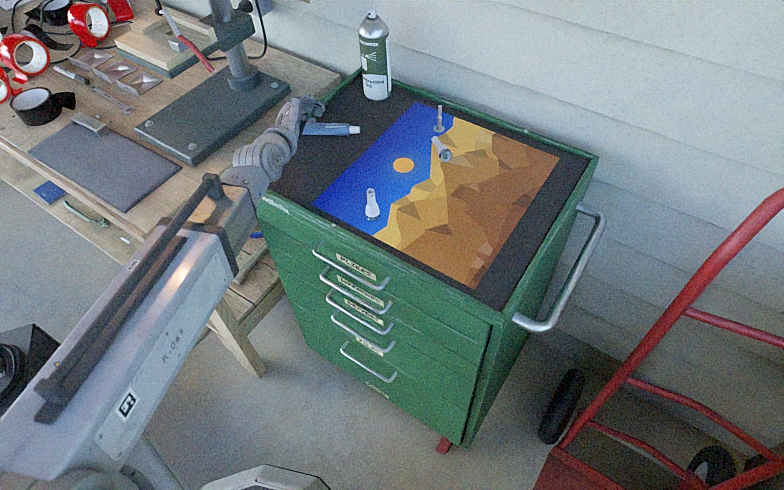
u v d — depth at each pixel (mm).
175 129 1135
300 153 1046
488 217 925
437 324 933
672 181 1008
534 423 1606
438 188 974
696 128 904
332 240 945
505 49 1020
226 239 670
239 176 756
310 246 1026
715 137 895
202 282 627
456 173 999
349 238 894
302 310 1366
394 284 921
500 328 803
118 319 550
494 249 878
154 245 595
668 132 938
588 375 1703
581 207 1034
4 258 2067
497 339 872
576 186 961
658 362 1431
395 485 1499
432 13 1064
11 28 1495
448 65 1139
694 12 783
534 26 955
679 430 1584
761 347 1168
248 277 1712
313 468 1533
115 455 509
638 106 939
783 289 1032
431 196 961
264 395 1680
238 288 1684
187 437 1598
